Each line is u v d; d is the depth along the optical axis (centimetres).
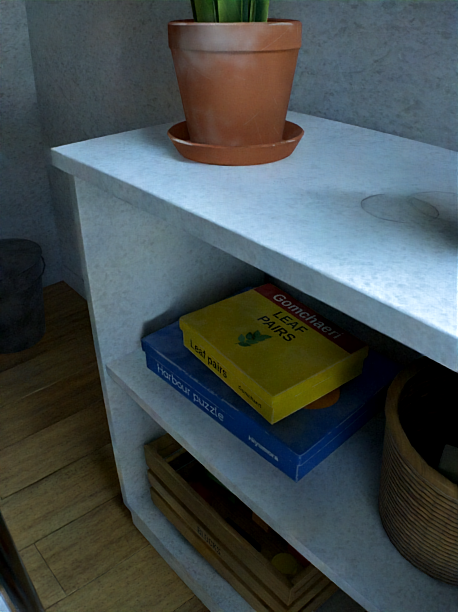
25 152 160.0
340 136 64.5
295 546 53.1
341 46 69.2
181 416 68.7
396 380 51.7
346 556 50.4
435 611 44.4
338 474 59.7
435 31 58.0
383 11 62.3
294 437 58.2
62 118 145.5
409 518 46.1
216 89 50.2
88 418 126.0
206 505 75.9
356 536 52.4
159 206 46.9
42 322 153.3
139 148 60.4
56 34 132.1
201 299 86.7
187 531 84.7
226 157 52.6
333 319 85.1
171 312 83.4
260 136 53.7
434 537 44.0
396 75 64.4
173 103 103.2
